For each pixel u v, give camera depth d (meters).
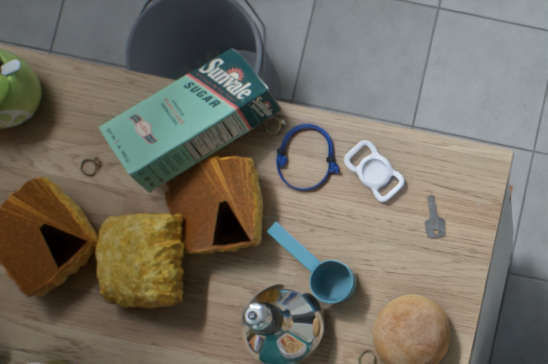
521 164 1.797
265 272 0.866
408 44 1.814
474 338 0.882
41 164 0.872
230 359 0.859
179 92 0.825
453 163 0.876
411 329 0.808
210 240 0.825
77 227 0.817
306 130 0.877
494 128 1.802
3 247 0.823
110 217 0.834
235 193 0.824
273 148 0.876
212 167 0.828
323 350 0.861
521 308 1.774
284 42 1.812
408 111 1.803
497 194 0.874
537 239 1.785
